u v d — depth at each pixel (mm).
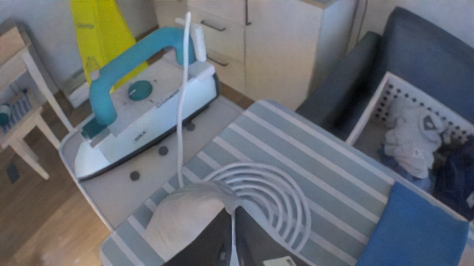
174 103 393
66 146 412
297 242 305
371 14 1167
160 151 403
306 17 994
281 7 1040
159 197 343
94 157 347
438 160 683
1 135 972
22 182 1295
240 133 408
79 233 1138
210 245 81
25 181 1301
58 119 1626
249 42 1311
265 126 416
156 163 394
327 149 388
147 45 338
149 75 409
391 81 842
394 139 680
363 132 983
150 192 364
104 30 1217
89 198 348
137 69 1596
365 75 1173
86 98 1739
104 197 356
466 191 596
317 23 979
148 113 364
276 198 336
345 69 997
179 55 407
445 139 710
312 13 963
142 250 296
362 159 376
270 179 360
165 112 388
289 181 354
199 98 423
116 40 1339
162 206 259
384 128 993
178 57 411
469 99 764
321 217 324
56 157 1425
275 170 363
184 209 169
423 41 810
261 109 437
